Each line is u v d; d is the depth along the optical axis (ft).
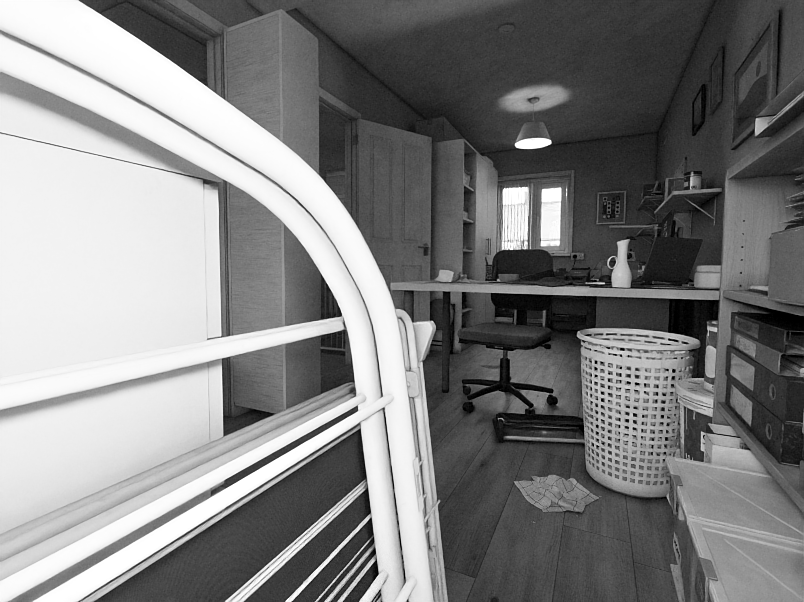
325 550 1.351
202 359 0.865
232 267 6.998
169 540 0.552
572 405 7.915
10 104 0.784
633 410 4.599
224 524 1.025
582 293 5.448
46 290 0.847
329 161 20.543
